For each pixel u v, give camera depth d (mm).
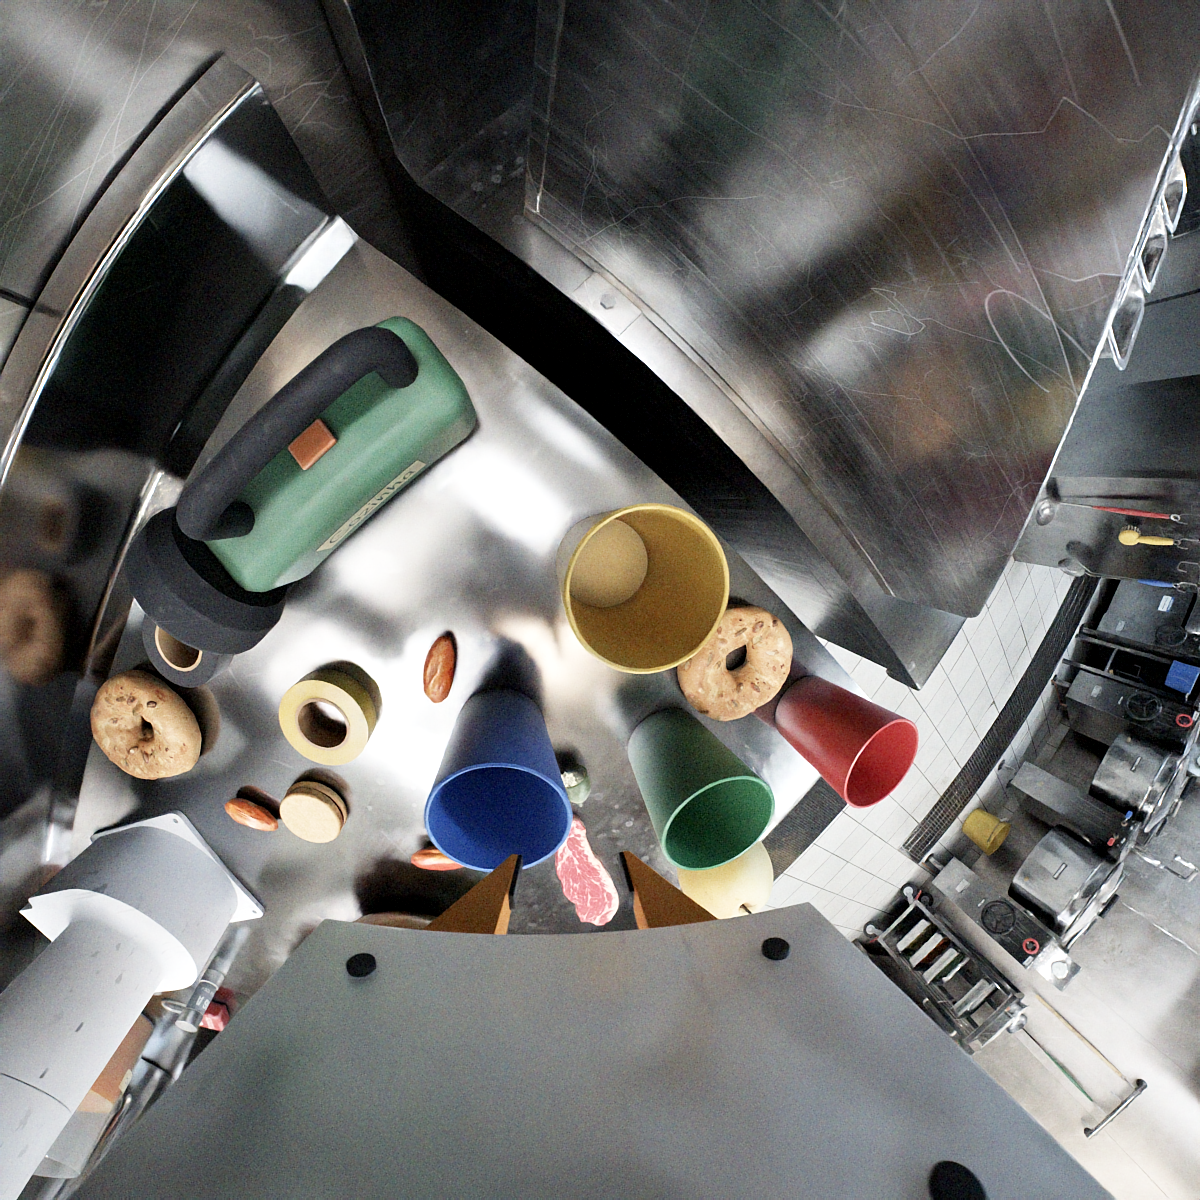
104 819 207
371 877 276
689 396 241
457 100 144
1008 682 1923
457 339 203
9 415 79
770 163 91
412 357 139
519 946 73
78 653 165
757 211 112
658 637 202
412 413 154
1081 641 2164
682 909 112
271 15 66
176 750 194
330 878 268
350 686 228
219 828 236
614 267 193
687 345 223
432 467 219
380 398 148
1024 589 1754
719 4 54
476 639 250
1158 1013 993
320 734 233
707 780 204
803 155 83
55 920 146
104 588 166
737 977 62
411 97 124
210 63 66
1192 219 900
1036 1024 1391
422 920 264
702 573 192
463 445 220
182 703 202
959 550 195
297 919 271
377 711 246
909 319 110
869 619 326
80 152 57
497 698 242
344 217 177
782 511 283
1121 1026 1081
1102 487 980
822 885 1914
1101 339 65
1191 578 858
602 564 254
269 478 144
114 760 180
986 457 132
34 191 54
